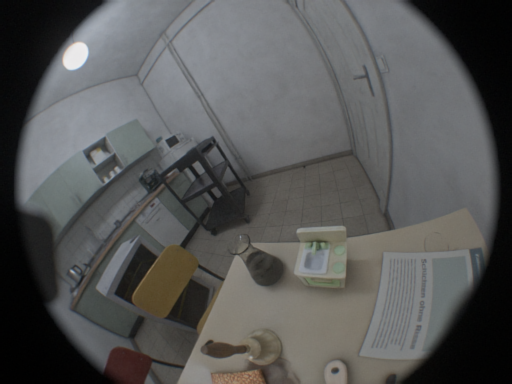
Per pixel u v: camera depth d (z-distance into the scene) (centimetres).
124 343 45.8
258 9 80.6
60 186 57.8
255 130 201.3
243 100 175.3
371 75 44.2
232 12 86.9
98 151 114.8
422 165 32.0
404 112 34.0
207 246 167.6
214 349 9.3
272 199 185.0
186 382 8.8
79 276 54.9
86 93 85.3
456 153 12.2
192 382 9.1
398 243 19.2
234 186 278.7
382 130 61.1
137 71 159.4
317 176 176.6
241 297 28.1
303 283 25.1
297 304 21.8
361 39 30.1
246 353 12.6
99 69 76.8
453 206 15.4
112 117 140.1
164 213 166.1
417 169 36.3
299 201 156.9
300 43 104.7
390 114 46.7
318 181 167.6
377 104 56.4
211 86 170.4
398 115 39.7
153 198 156.0
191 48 130.8
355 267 21.8
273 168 235.8
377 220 88.3
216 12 87.2
